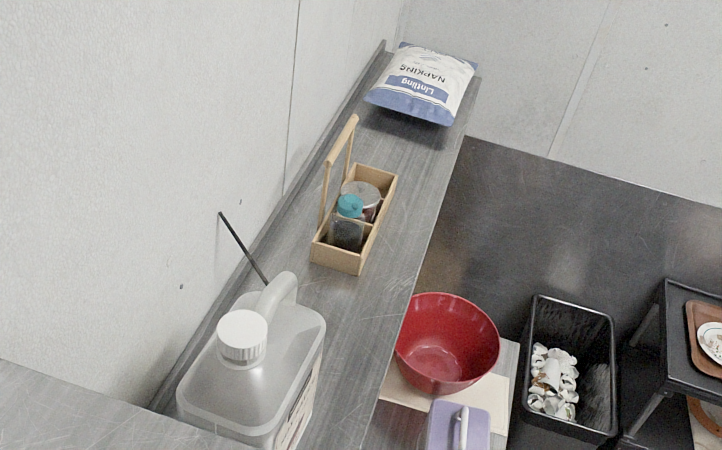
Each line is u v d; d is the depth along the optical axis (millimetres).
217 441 473
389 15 1756
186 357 934
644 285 2275
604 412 2098
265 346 693
